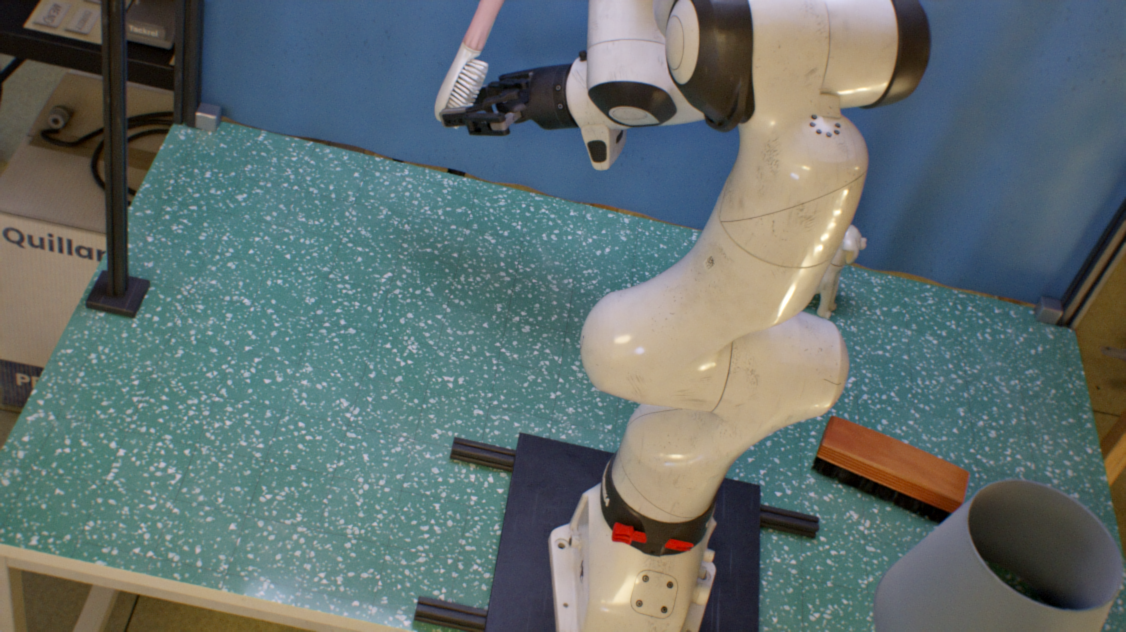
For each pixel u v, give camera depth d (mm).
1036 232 2002
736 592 1585
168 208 1877
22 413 1599
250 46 1936
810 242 1158
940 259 2058
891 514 1748
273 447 1634
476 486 1652
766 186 1137
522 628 1497
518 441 1678
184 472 1585
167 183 1911
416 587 1539
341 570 1535
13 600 1579
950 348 1987
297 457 1631
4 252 2315
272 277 1825
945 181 1963
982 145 1917
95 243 2281
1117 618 1701
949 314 2039
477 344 1813
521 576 1544
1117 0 1740
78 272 2330
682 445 1399
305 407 1685
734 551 1625
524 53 1891
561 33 1870
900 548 1712
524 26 1862
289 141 2022
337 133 2030
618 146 1686
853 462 1738
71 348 1678
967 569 1497
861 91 1152
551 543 1572
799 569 1659
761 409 1334
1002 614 1476
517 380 1783
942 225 2018
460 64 1692
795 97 1129
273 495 1587
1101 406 3163
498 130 1658
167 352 1703
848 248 1892
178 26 1885
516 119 1668
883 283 2059
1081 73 1815
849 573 1670
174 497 1559
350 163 2014
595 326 1316
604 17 1511
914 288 2064
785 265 1177
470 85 1716
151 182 1906
